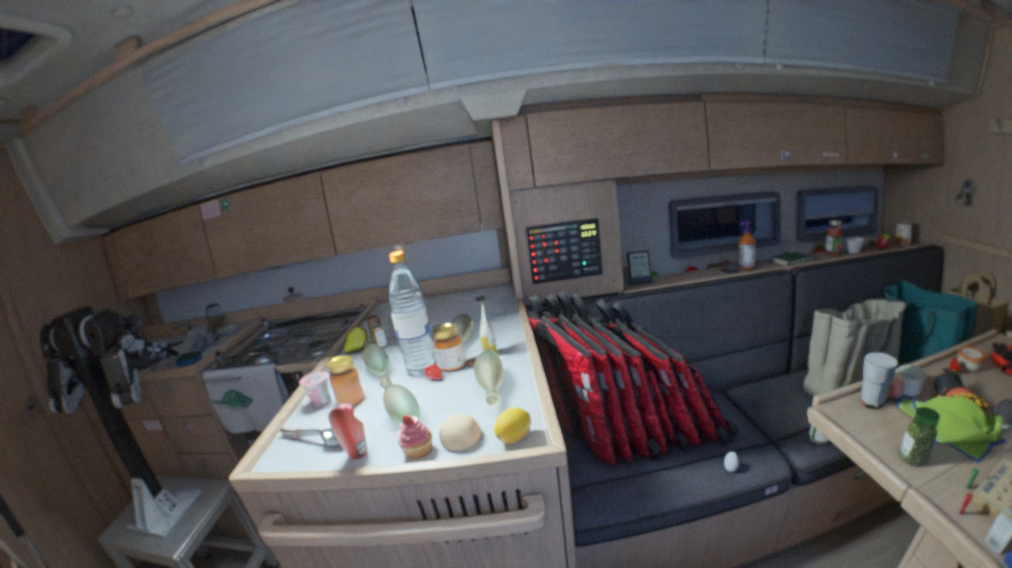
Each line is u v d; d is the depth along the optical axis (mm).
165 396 1245
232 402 1246
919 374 805
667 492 1063
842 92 1249
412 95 1128
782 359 1528
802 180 1796
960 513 455
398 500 657
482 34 1022
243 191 1476
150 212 1490
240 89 1021
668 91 1268
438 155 1498
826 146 1343
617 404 1088
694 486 1062
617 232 1420
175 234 1497
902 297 1418
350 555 697
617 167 1336
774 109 1295
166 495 1093
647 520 1022
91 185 1120
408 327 965
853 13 937
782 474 1034
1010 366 720
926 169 1500
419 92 1102
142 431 1286
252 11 898
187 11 762
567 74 1121
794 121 1310
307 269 1765
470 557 710
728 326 1473
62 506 988
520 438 694
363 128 1263
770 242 1846
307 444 763
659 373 1065
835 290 1469
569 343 1046
